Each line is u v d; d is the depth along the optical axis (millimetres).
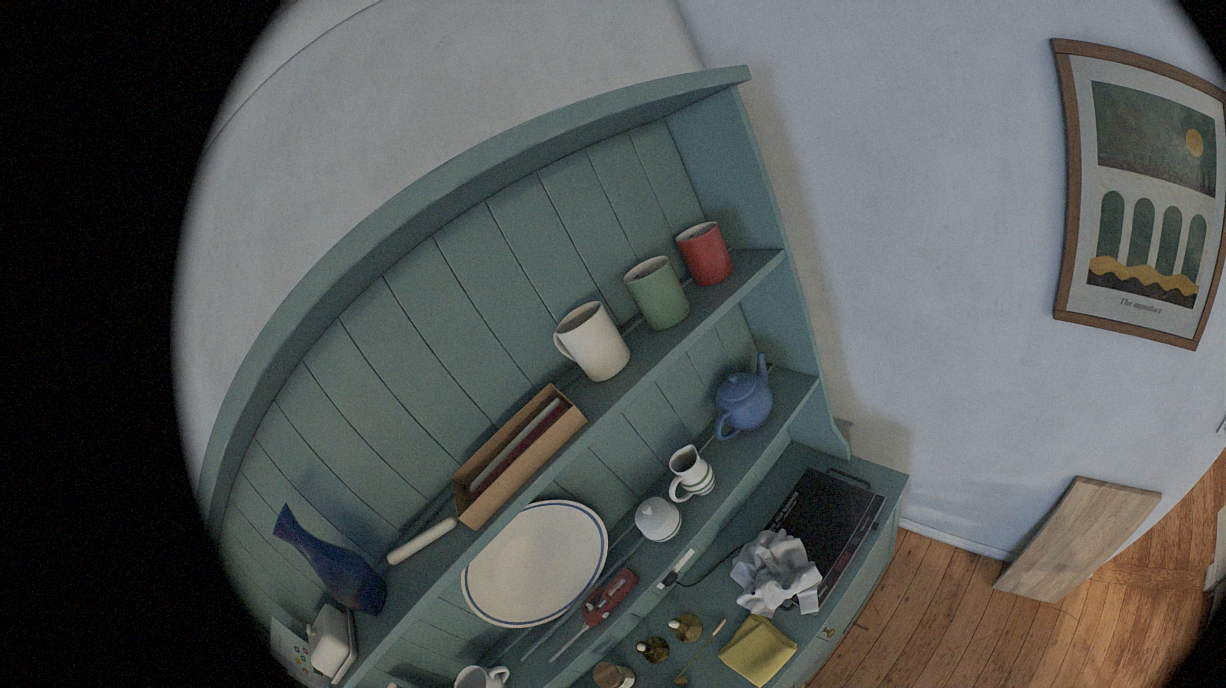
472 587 402
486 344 442
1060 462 648
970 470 941
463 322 410
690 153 621
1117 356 410
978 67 343
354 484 269
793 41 511
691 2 542
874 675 925
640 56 548
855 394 1111
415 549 285
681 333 517
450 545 296
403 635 268
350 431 273
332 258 146
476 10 285
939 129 469
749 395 715
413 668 252
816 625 635
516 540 489
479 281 420
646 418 692
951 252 609
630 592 520
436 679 286
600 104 306
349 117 203
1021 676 551
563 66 448
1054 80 260
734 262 668
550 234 490
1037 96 303
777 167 756
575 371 542
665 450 743
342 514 240
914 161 543
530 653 414
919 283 709
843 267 828
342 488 250
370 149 255
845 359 1038
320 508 206
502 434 422
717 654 635
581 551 559
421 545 290
